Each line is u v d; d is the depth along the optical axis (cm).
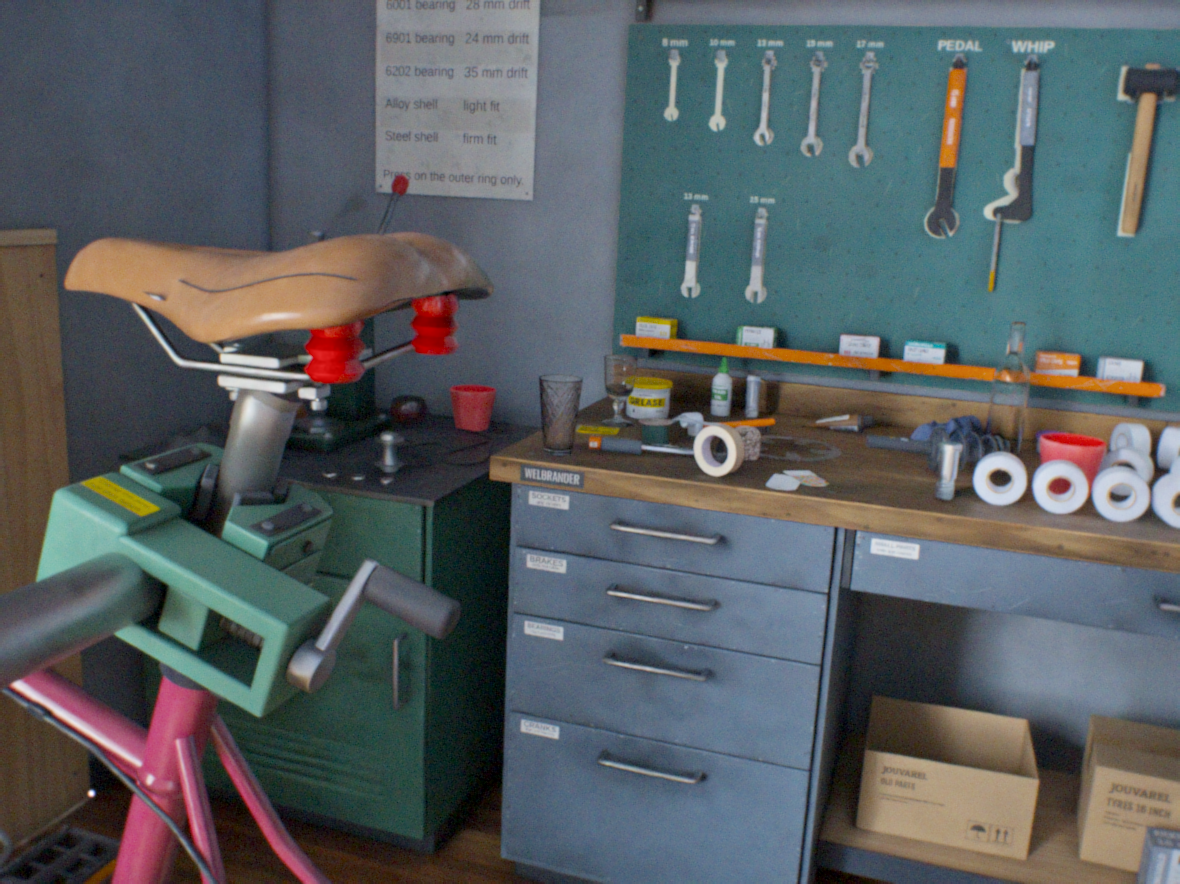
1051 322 227.8
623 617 197.9
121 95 230.0
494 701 250.4
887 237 234.8
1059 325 227.4
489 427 266.6
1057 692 245.0
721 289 248.5
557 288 263.5
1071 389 229.1
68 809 238.3
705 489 186.0
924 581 179.3
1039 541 170.3
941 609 249.6
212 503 67.8
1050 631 242.8
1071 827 220.3
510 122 258.4
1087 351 226.7
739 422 225.3
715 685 194.8
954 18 224.2
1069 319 226.5
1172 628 168.4
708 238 247.1
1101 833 206.9
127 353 241.1
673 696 197.9
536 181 259.8
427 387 280.1
